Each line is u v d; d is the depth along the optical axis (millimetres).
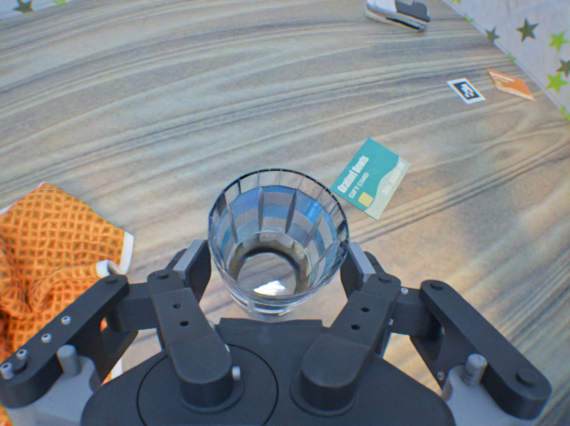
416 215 285
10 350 181
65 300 210
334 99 349
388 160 312
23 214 203
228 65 360
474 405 60
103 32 380
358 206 281
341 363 59
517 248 280
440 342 101
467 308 89
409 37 449
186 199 266
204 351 62
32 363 60
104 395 56
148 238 245
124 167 275
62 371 66
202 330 73
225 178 281
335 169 300
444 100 378
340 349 64
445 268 261
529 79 456
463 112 372
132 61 350
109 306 92
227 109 323
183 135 300
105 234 230
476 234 282
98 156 278
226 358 60
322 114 334
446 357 84
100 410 52
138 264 234
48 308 204
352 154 311
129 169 275
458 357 78
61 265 221
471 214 293
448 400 63
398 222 279
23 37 369
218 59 364
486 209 299
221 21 410
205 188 274
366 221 276
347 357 61
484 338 74
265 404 58
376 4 433
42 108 302
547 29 398
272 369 68
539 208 310
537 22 408
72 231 226
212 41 382
